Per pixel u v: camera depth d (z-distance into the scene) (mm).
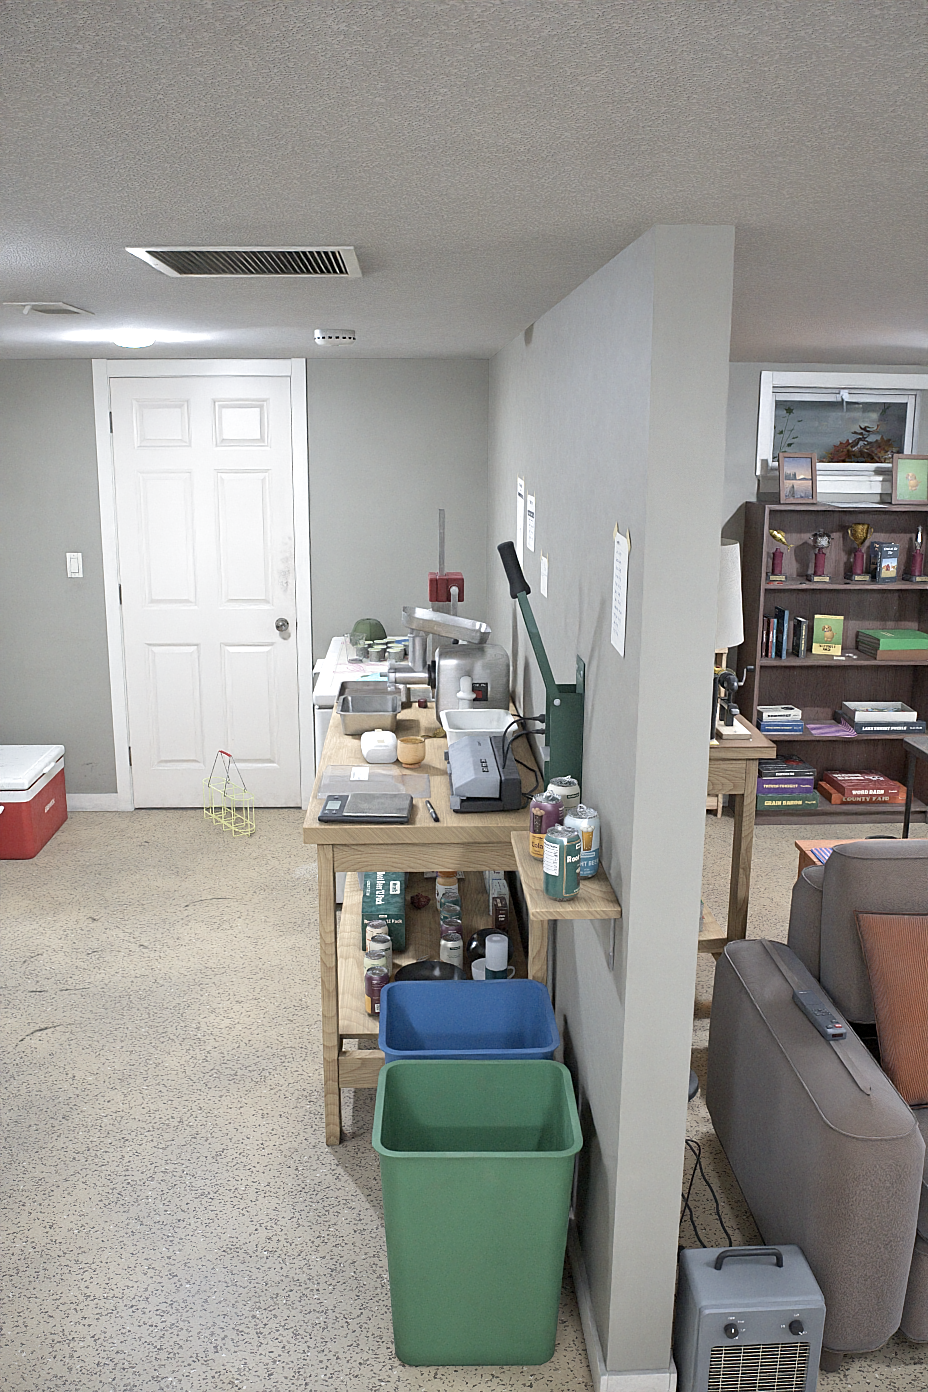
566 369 2662
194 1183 2826
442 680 3553
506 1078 2433
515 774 2859
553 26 847
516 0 794
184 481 5266
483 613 5455
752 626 5282
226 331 3684
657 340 1727
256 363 5142
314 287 2507
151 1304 2420
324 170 1344
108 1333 2335
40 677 5434
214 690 5483
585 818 2096
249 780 5589
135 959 4031
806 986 2614
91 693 5462
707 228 1693
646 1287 2104
